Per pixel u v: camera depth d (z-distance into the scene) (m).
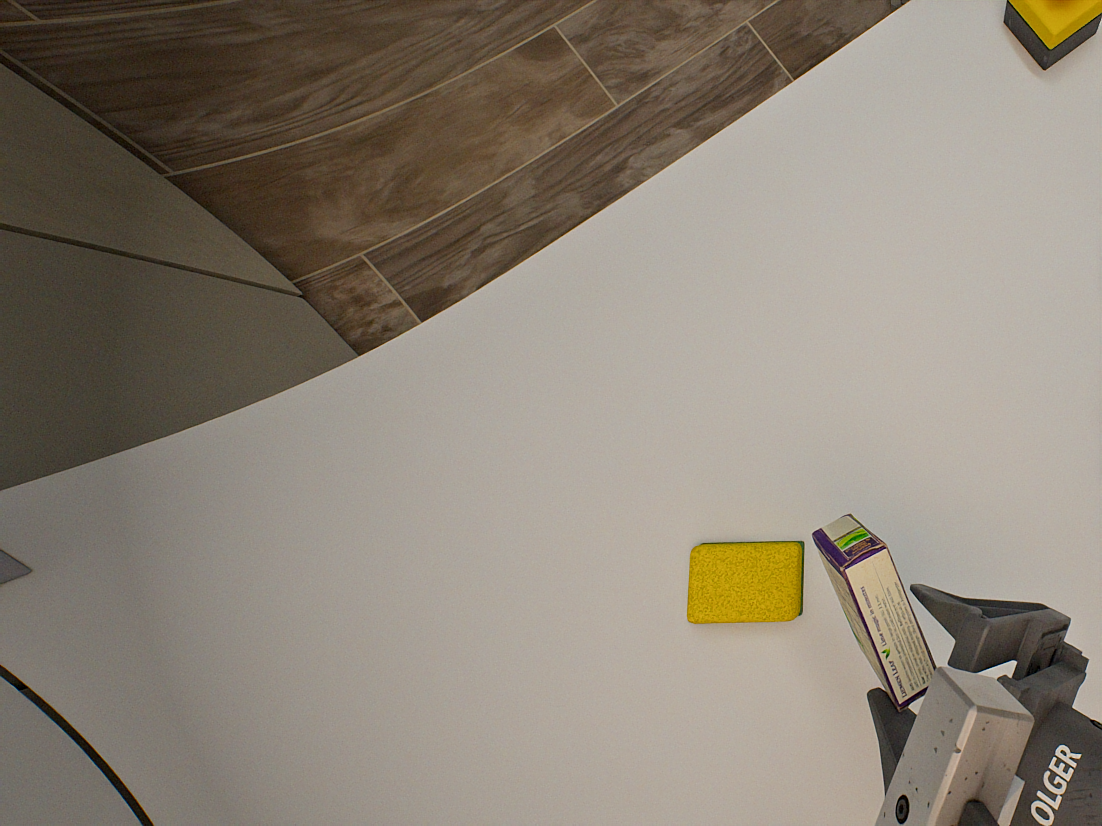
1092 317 0.626
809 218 0.638
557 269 0.628
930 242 0.636
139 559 0.590
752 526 0.594
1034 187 0.645
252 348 1.081
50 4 1.420
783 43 1.452
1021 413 0.612
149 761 0.571
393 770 0.565
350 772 0.566
